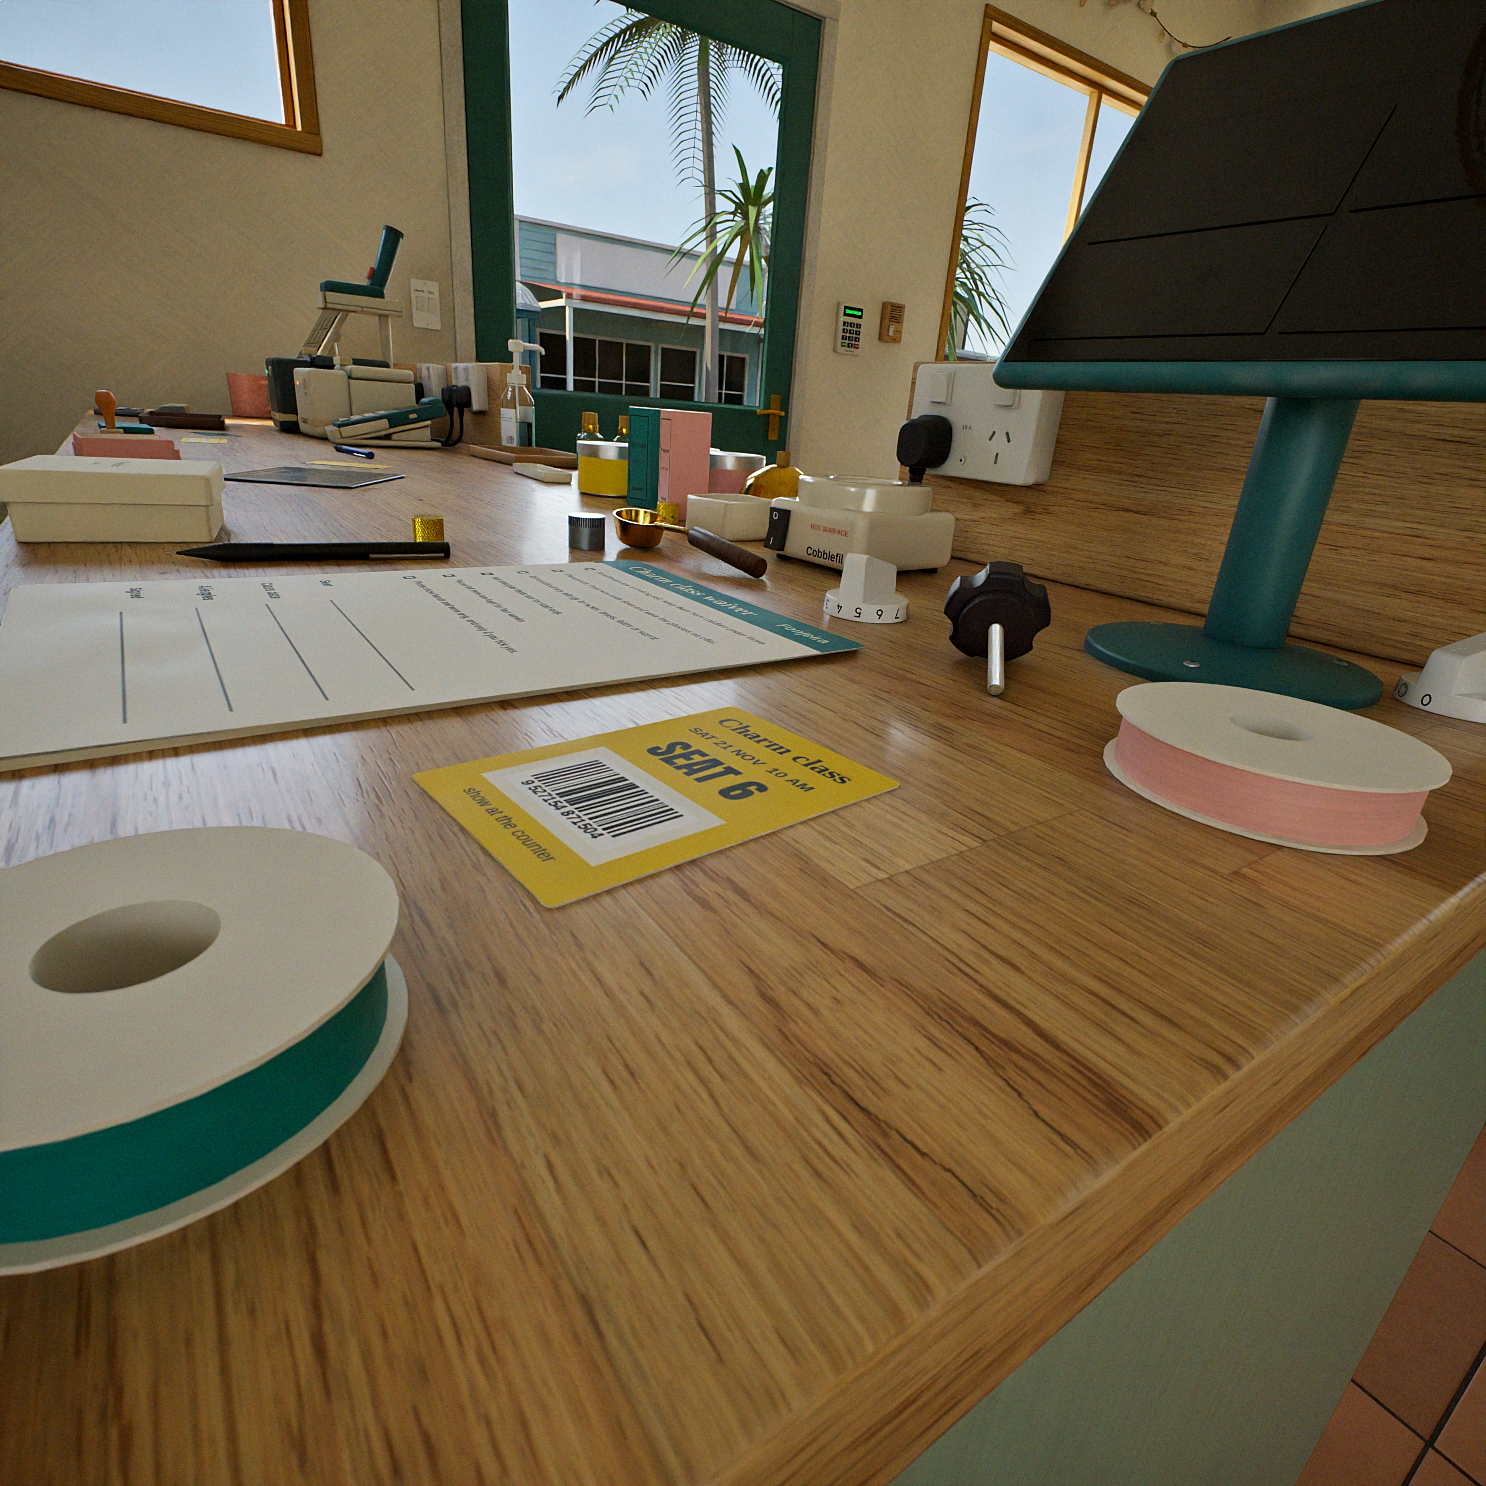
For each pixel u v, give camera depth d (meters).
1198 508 0.491
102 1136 0.092
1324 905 0.188
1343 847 0.214
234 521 0.564
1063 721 0.296
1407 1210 0.380
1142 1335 0.167
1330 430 0.343
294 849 0.142
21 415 1.834
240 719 0.235
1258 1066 0.140
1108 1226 0.122
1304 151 0.337
